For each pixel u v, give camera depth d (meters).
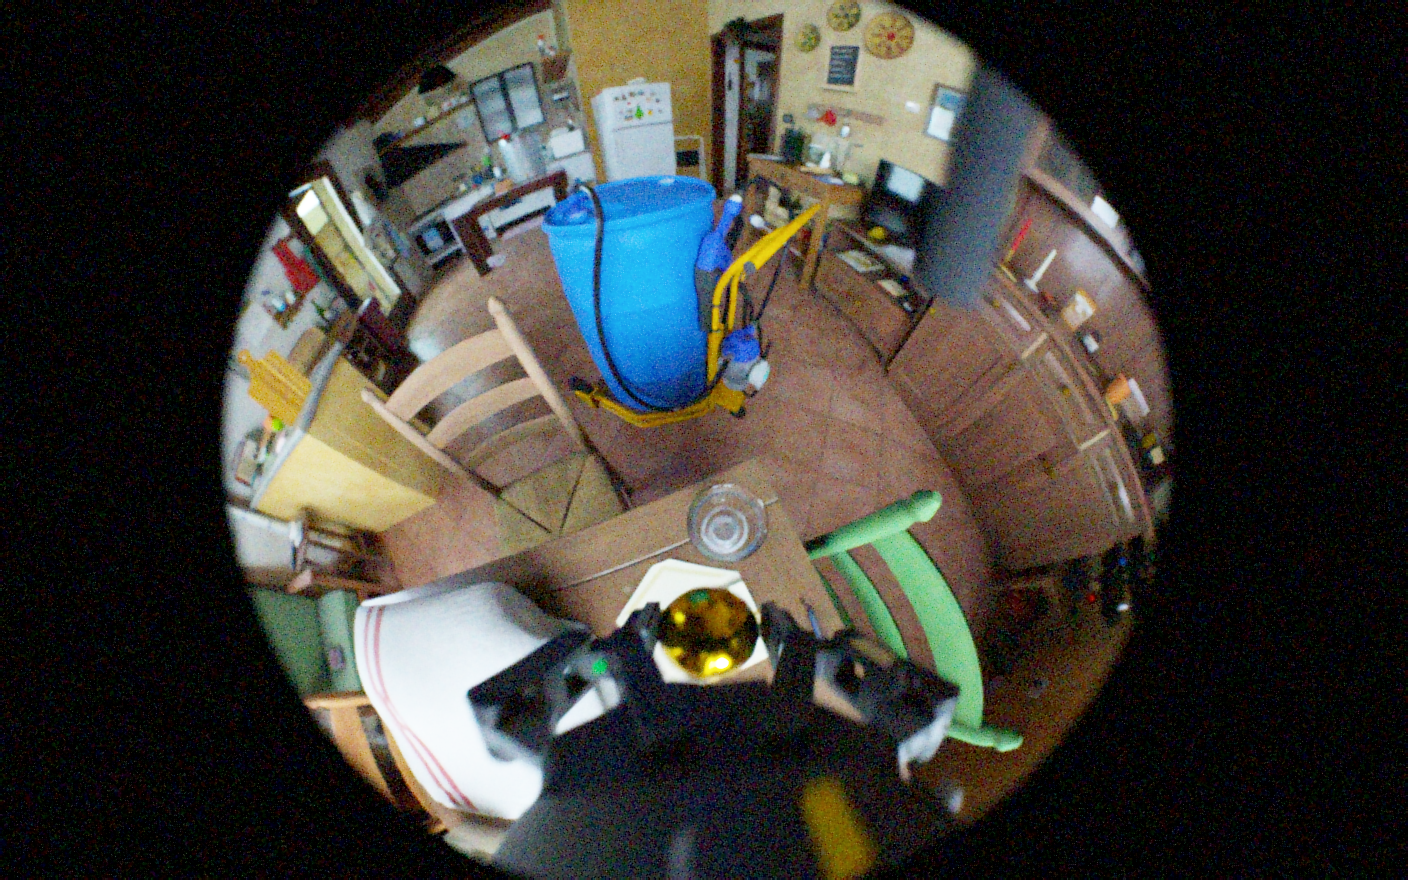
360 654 0.163
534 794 0.143
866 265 1.269
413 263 2.145
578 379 1.204
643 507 0.363
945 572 0.907
